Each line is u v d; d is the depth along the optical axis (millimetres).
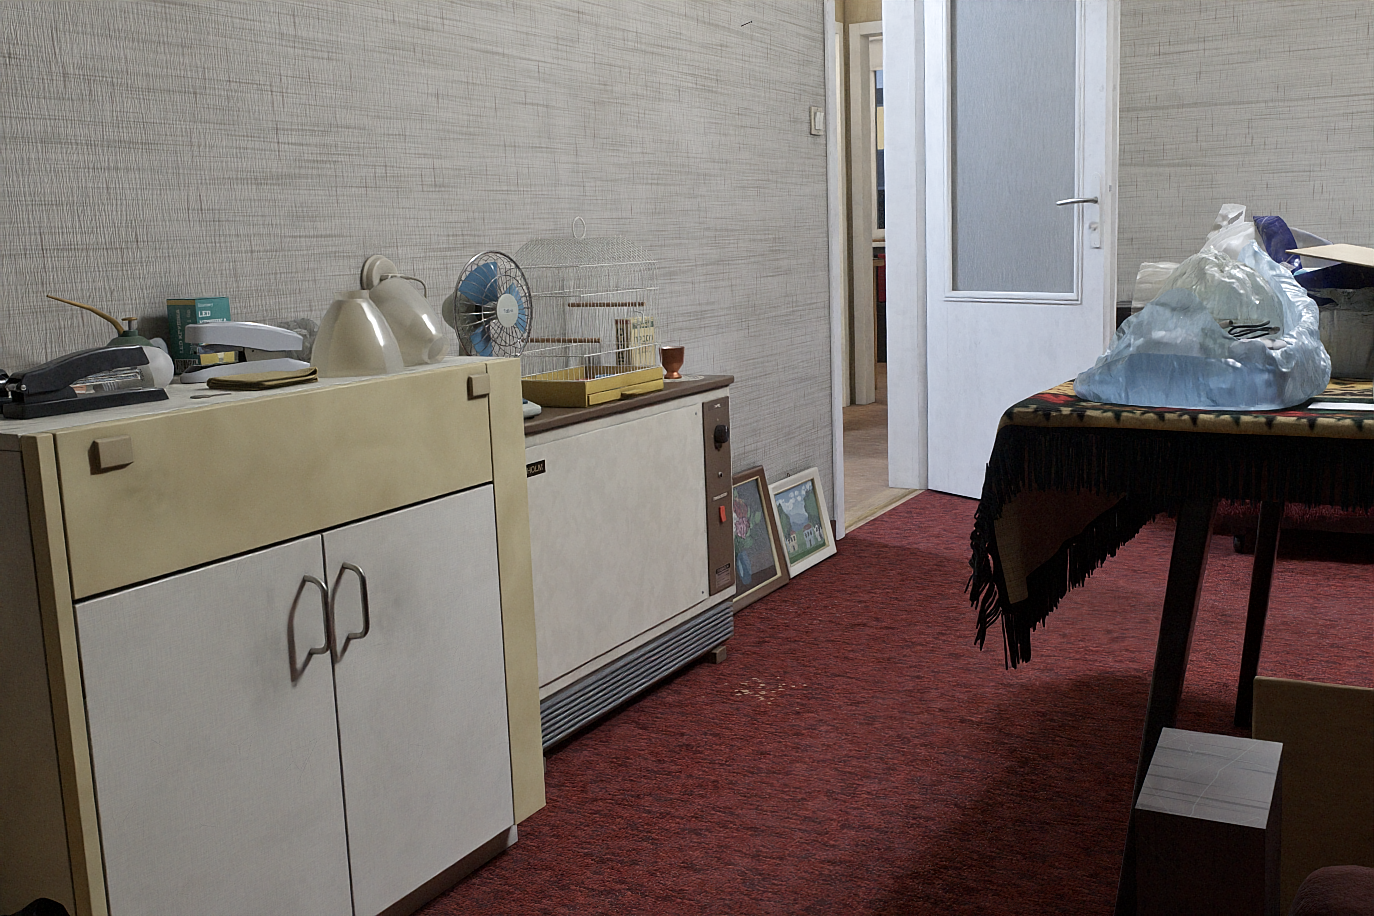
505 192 2733
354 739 1801
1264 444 1469
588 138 2990
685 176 3383
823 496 4142
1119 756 2504
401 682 1879
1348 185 4343
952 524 4512
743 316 3703
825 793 2388
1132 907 1758
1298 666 2966
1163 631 1733
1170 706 1730
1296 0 4328
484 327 2376
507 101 2725
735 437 3694
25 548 1405
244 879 1642
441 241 2565
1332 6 4284
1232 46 4437
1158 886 273
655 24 3221
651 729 2731
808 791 2399
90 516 1428
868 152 7561
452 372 1947
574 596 2589
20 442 1383
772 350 3876
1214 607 3438
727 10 3539
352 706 1795
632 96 3144
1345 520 3769
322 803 1754
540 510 2476
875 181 10606
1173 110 4554
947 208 4825
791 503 3986
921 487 5141
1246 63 4426
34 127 1813
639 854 2178
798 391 4049
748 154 3685
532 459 2446
